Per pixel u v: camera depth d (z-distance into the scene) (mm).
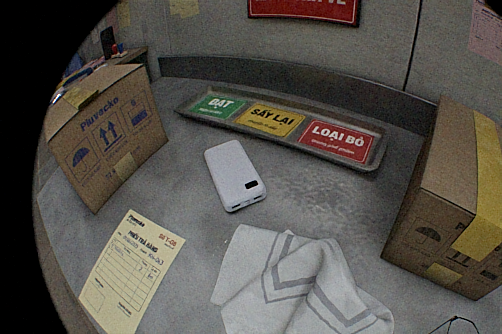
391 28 373
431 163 236
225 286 299
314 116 531
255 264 310
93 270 289
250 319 268
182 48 628
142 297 278
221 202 387
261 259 314
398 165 448
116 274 293
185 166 438
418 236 259
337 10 381
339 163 435
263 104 561
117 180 393
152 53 691
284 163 443
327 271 261
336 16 393
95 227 343
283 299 280
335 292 248
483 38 276
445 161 240
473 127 294
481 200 205
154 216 366
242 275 302
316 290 252
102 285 276
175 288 294
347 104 550
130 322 250
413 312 280
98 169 338
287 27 467
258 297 275
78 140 271
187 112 516
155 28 588
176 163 444
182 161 447
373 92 495
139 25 593
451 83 393
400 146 484
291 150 465
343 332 247
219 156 418
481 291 255
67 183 414
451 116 305
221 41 562
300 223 367
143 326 252
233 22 501
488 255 212
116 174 386
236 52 576
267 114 533
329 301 247
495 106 363
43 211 353
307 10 405
